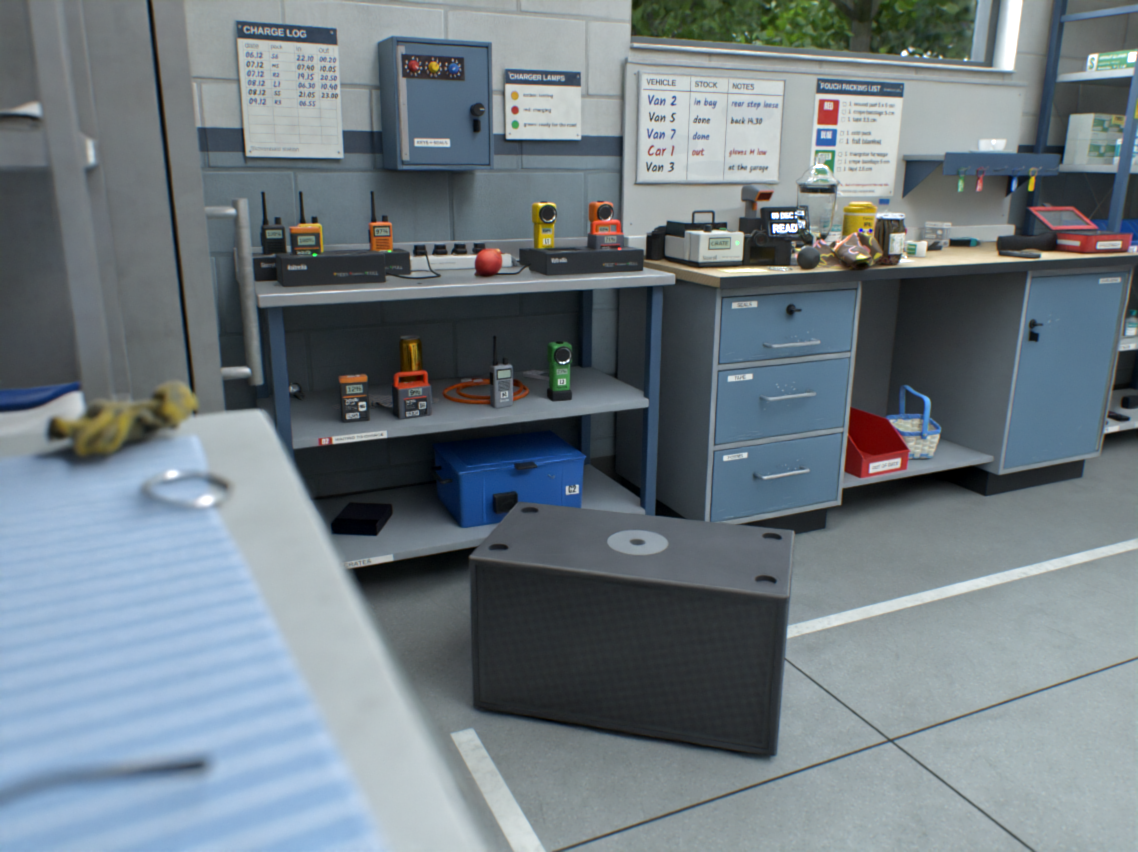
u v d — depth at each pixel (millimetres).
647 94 2857
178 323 1309
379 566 2669
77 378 1272
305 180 2533
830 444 2823
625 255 2516
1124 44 3756
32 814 326
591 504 2728
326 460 2763
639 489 3064
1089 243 3132
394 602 2454
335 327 2675
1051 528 2994
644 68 2839
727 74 2968
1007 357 3112
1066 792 1736
